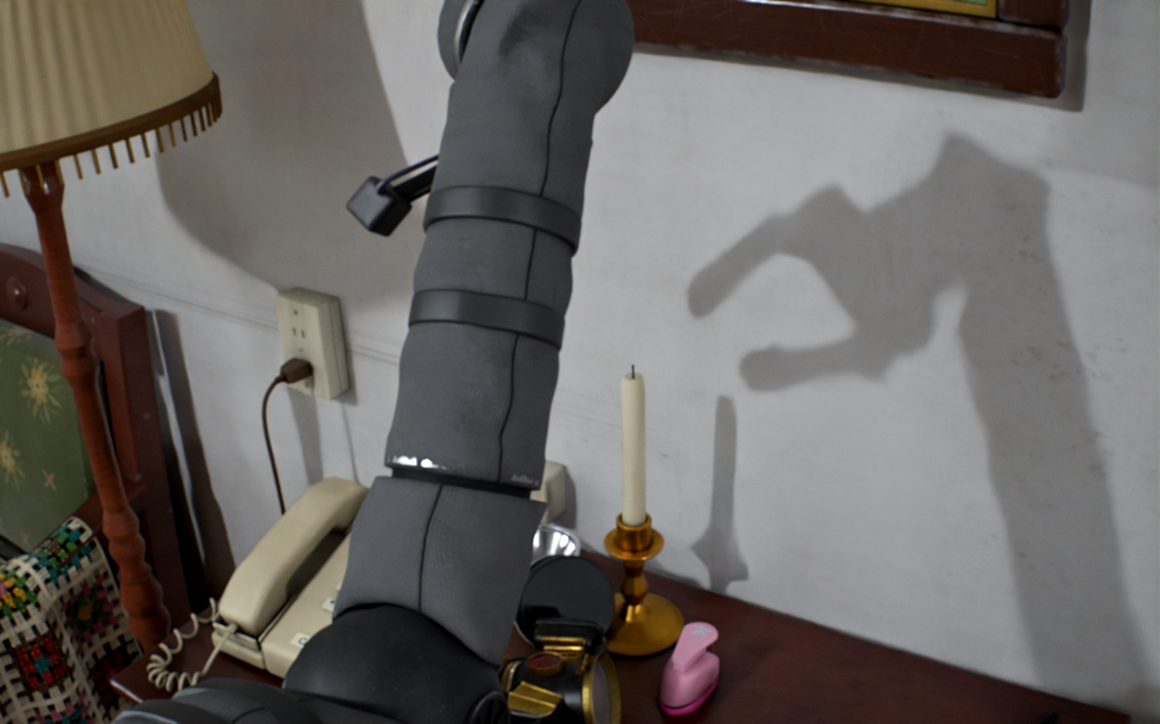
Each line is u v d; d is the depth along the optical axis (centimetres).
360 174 110.9
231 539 153.1
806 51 78.2
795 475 97.7
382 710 42.3
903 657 96.1
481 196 49.4
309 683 43.8
